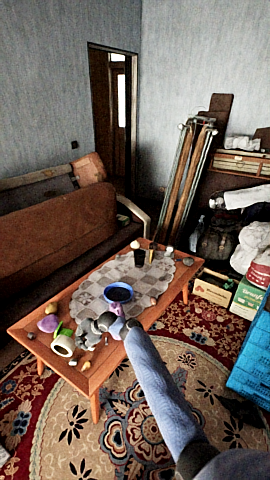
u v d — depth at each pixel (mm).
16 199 1908
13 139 2023
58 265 1873
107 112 4591
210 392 1502
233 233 2569
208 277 2249
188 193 2190
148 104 3274
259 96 2632
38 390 1502
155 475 1175
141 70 3107
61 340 1130
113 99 4501
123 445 1273
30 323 1338
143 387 682
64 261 1903
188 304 2121
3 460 1200
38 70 2011
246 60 2539
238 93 2713
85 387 1052
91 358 1167
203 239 2434
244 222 2555
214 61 2680
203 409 1421
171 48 2824
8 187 1827
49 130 2282
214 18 2503
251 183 2604
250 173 2625
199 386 1531
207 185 2864
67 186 2255
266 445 1279
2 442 1280
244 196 2440
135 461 1219
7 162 2044
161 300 1494
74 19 2133
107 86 4341
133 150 3640
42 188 2072
